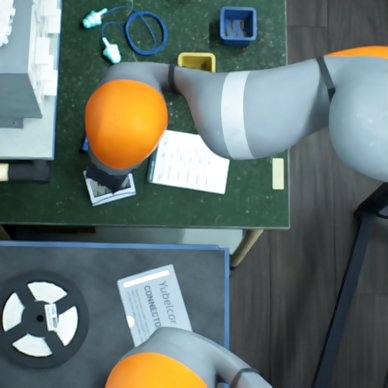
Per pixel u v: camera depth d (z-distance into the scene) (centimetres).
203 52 185.1
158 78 150.0
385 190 232.2
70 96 181.6
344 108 131.1
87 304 163.9
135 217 177.2
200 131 141.6
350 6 282.5
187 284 165.7
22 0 129.8
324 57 140.5
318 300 262.4
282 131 138.0
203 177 178.8
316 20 280.8
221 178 179.0
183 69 146.2
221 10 182.2
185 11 186.8
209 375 110.9
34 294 162.5
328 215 267.9
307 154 271.5
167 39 185.3
